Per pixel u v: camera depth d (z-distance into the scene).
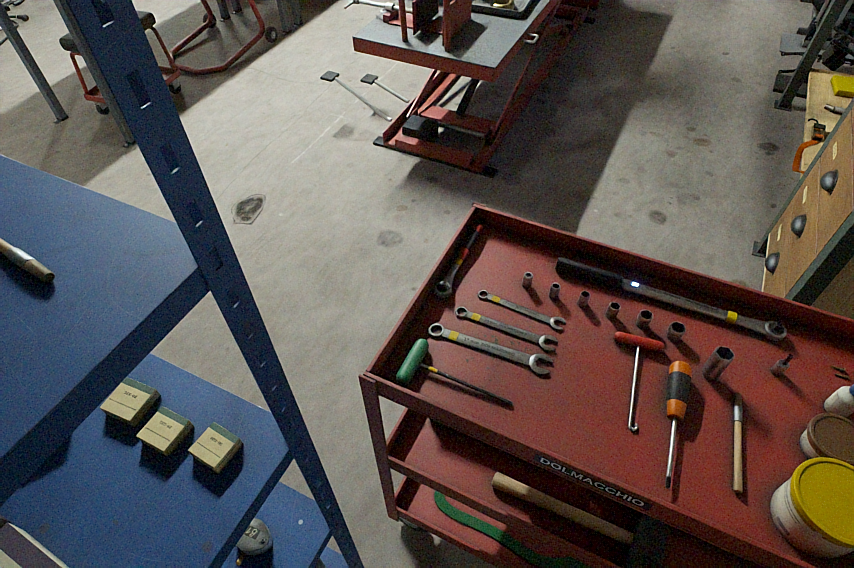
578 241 1.013
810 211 1.617
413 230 2.185
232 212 2.279
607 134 2.586
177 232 0.457
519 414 0.821
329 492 0.887
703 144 2.519
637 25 3.321
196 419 0.728
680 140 2.543
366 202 2.302
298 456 0.725
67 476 0.681
